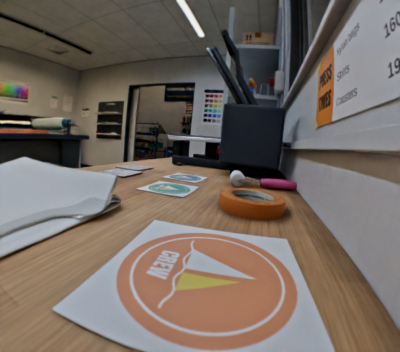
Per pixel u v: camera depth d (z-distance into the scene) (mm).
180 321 103
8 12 1610
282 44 1150
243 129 652
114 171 545
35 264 126
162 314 107
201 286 139
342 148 224
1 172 286
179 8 2171
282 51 1157
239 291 136
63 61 3863
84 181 279
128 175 514
